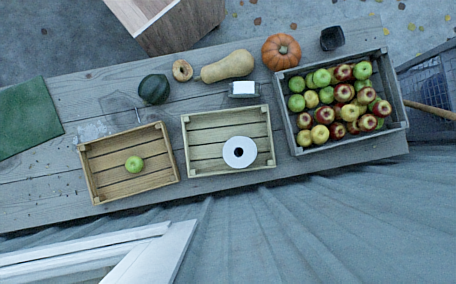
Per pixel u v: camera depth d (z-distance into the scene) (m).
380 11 2.578
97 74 1.700
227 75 1.634
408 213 0.769
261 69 1.701
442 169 1.290
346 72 1.568
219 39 2.572
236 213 1.218
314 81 1.582
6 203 1.681
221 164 1.674
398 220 0.759
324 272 0.528
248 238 0.854
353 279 0.461
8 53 2.569
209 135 1.678
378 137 1.690
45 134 1.681
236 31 2.573
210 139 1.678
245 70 1.613
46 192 1.683
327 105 1.695
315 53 1.703
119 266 0.774
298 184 1.625
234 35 2.573
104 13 2.578
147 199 1.682
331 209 0.992
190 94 1.697
